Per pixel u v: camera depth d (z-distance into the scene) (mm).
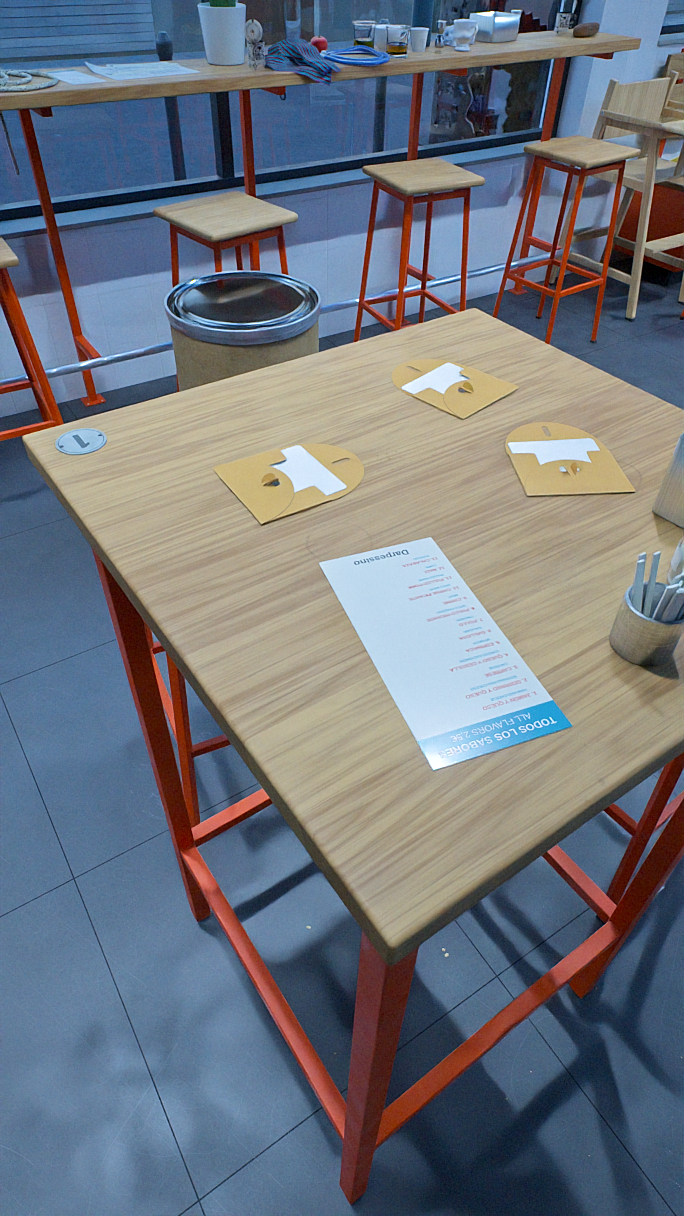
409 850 414
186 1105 1221
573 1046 1292
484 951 1404
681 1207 1139
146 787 1651
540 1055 1281
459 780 448
